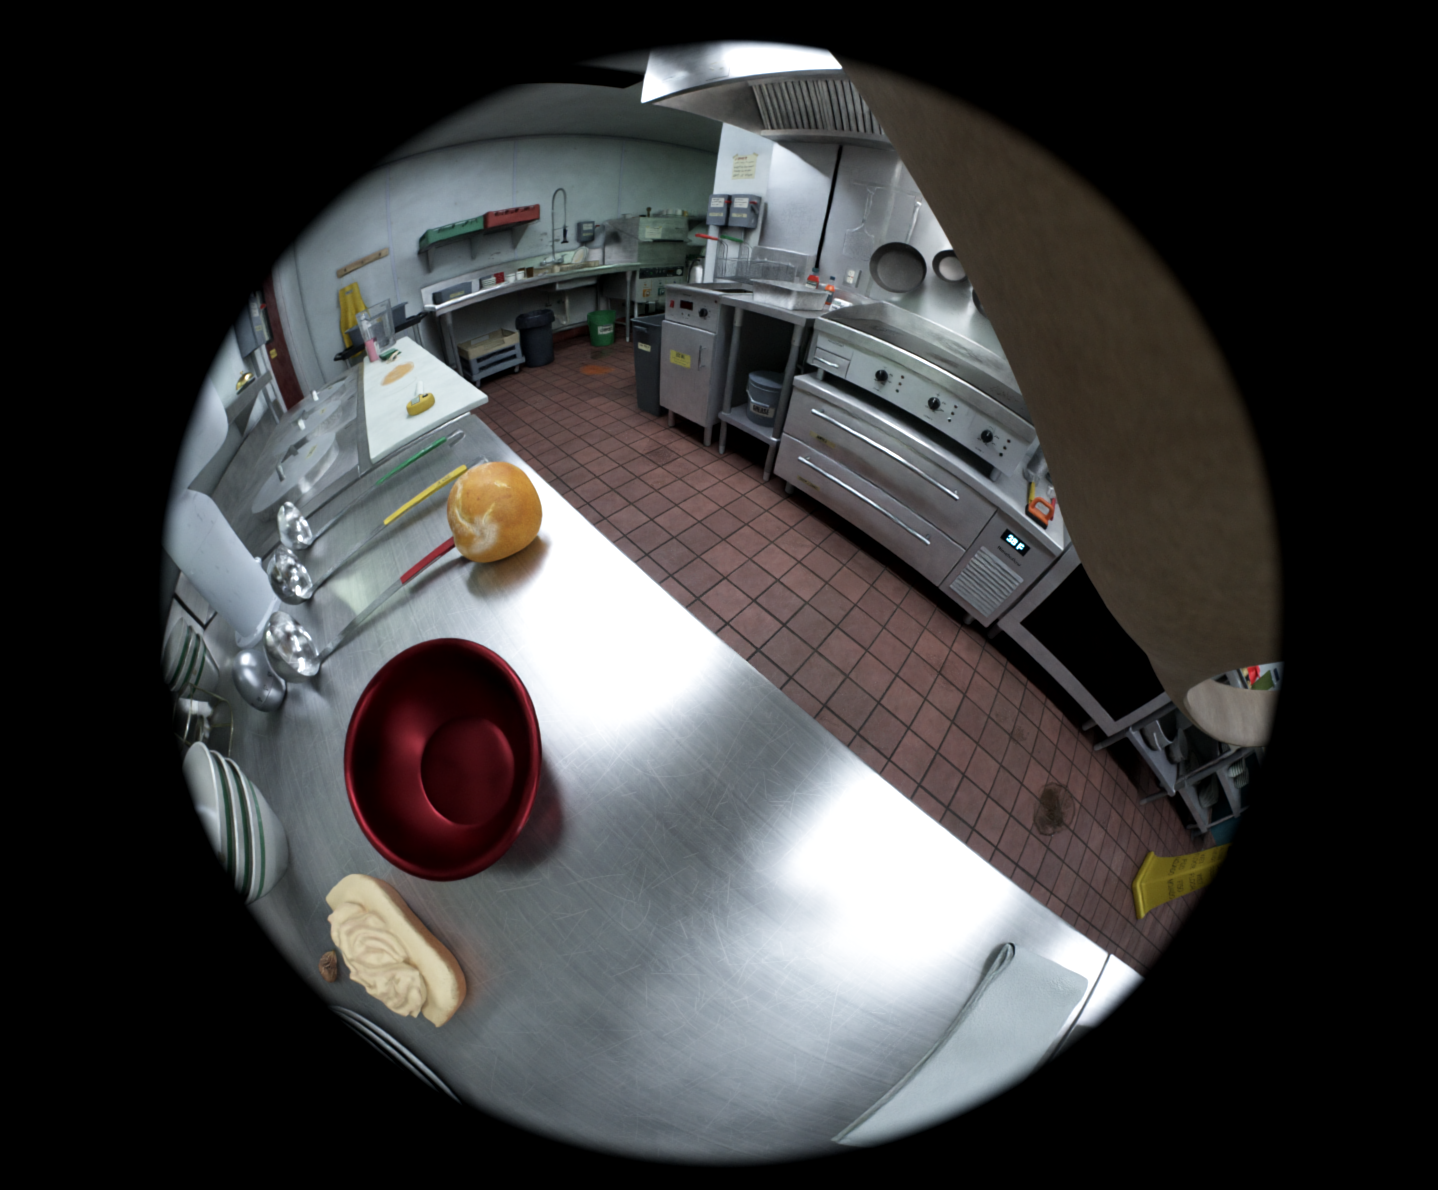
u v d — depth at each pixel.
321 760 0.177
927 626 1.477
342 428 0.500
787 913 0.186
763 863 0.206
